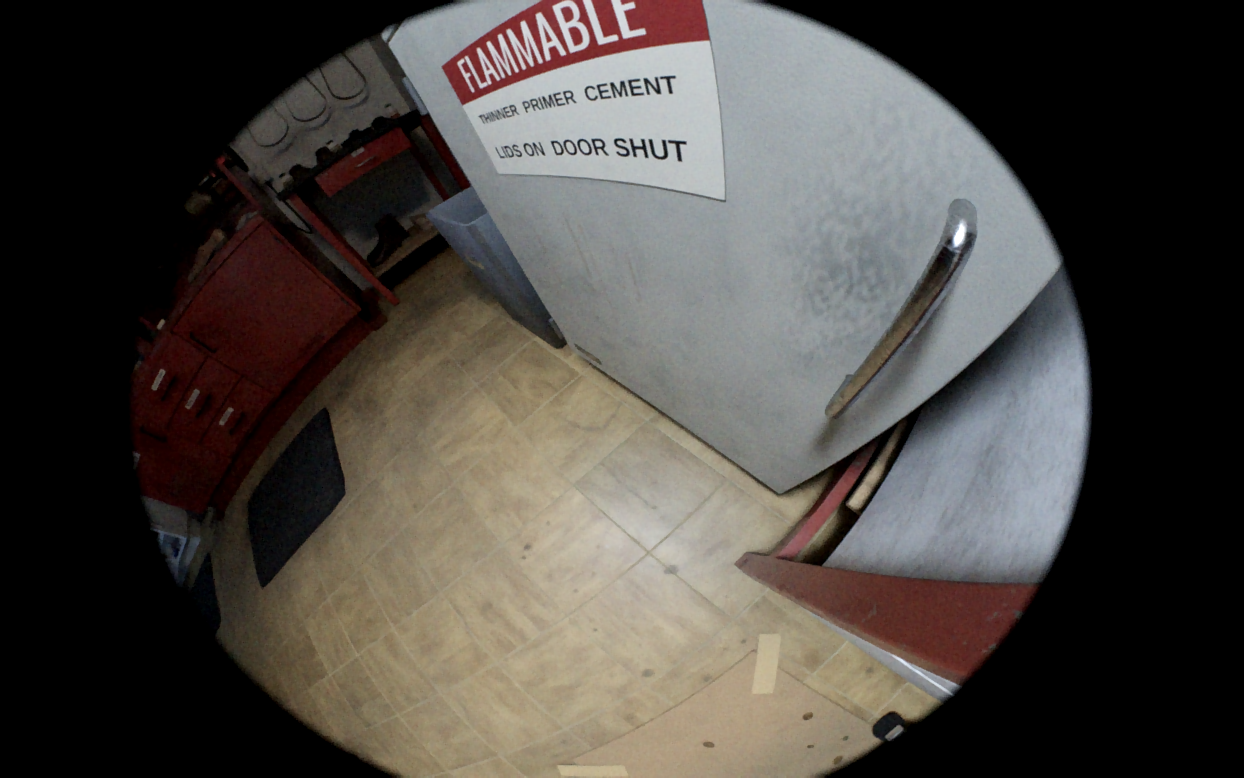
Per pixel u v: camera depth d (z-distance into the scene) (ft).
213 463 2.841
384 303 4.729
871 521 0.884
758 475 1.752
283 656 1.798
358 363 3.989
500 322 3.550
